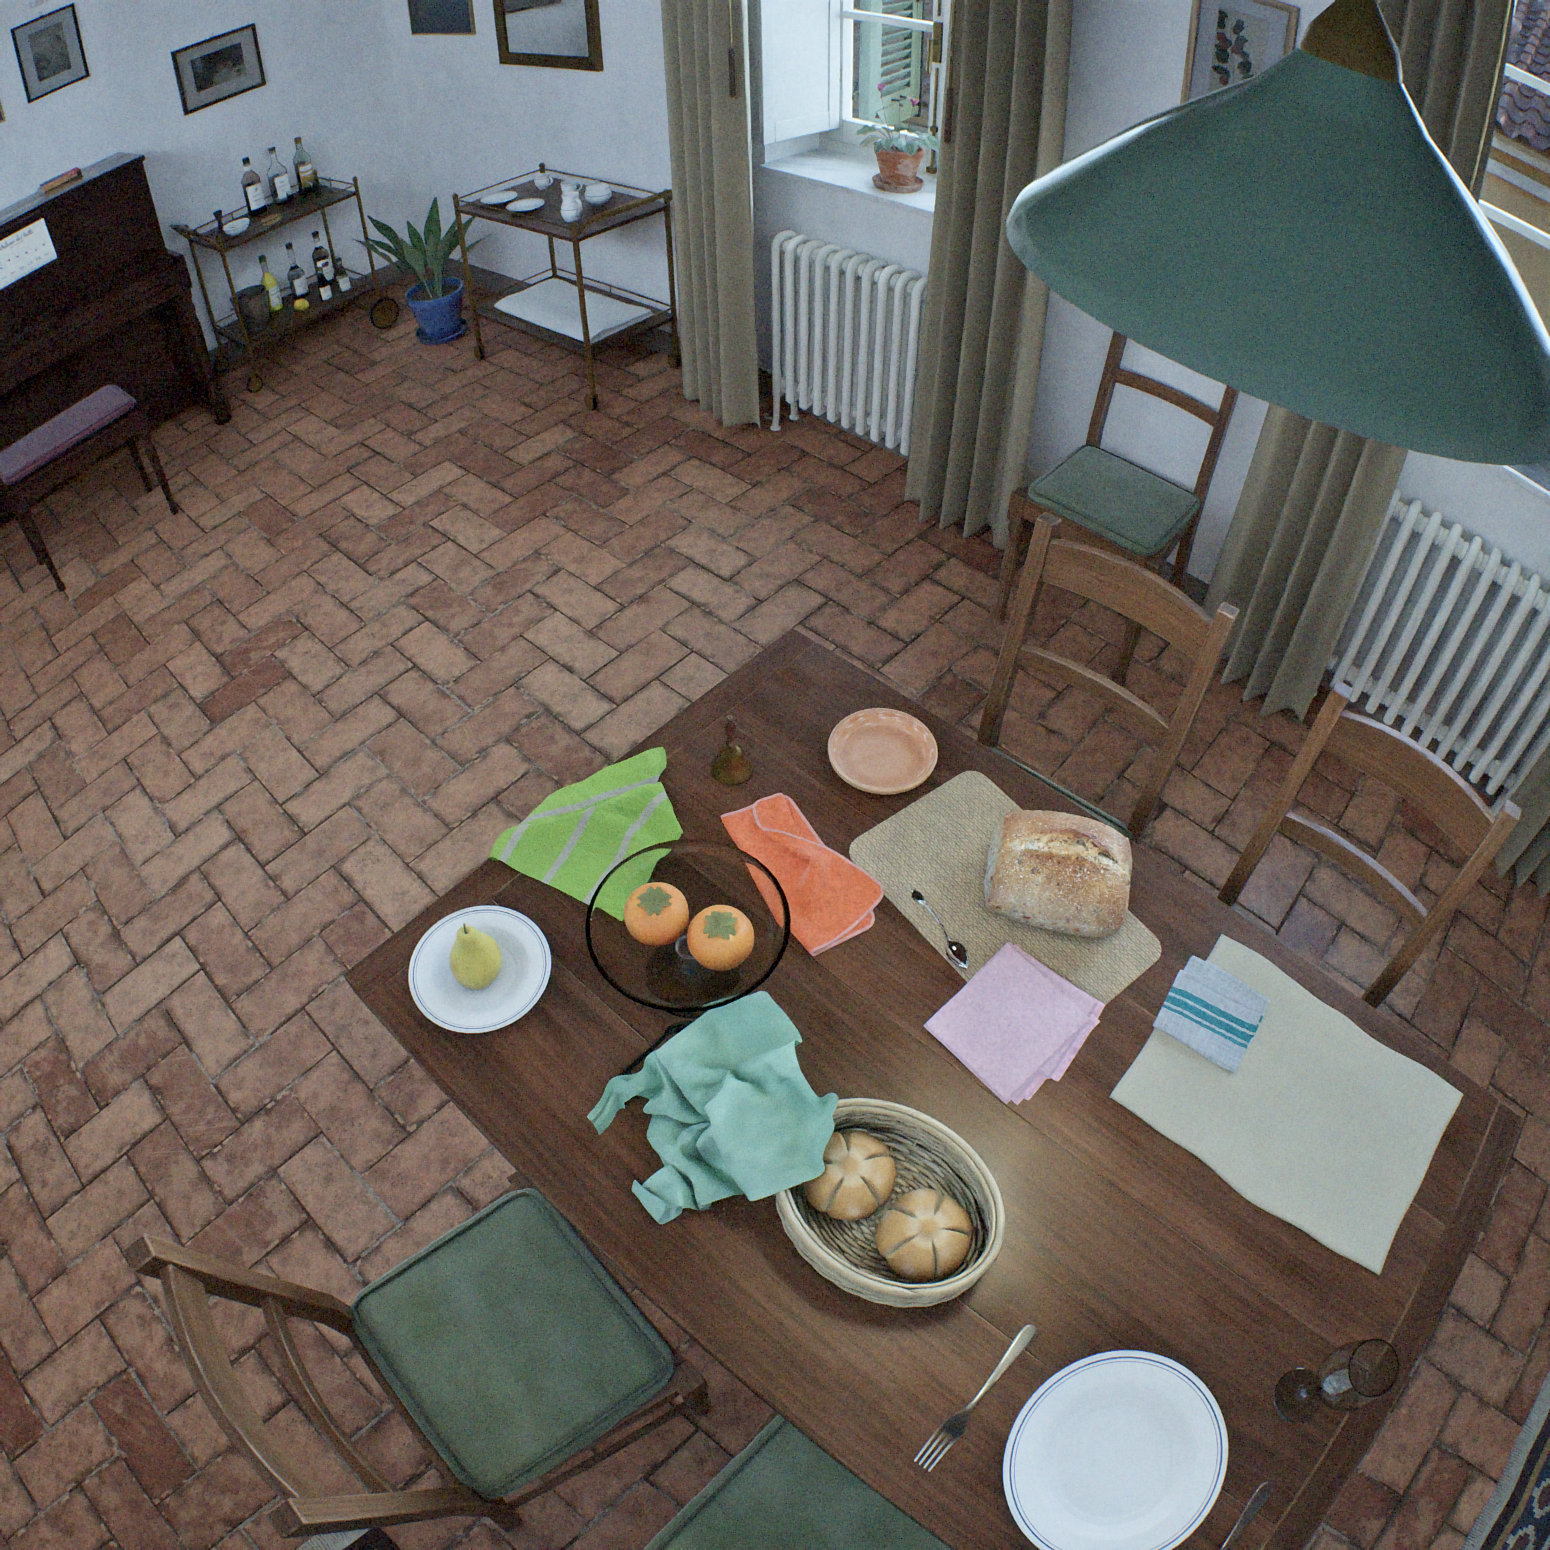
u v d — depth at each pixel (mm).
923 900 1386
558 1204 1142
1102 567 1653
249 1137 1962
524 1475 1192
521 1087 1239
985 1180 1077
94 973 2211
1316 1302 999
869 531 3148
